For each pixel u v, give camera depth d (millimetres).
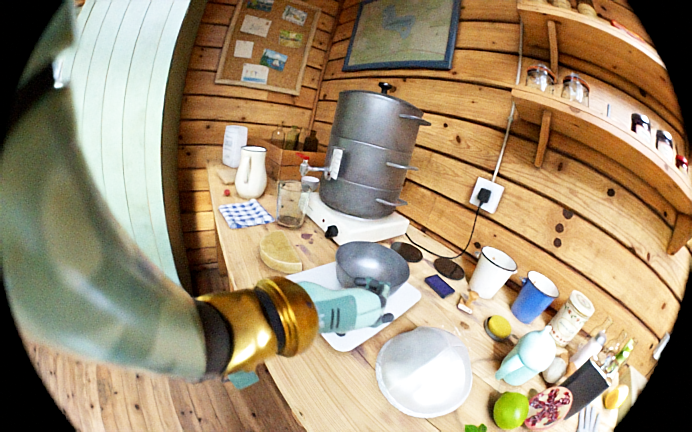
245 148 680
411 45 699
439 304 406
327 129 1218
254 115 1109
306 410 175
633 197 177
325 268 424
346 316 163
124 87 313
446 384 186
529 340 205
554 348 169
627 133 122
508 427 113
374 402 198
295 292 136
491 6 398
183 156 952
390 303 364
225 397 586
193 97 850
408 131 485
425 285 463
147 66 334
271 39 928
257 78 1003
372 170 501
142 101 374
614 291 209
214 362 81
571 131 299
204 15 640
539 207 440
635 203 171
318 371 233
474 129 581
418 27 652
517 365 190
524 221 479
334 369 241
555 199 399
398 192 572
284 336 124
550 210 412
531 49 357
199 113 911
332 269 426
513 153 491
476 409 175
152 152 456
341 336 278
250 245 462
